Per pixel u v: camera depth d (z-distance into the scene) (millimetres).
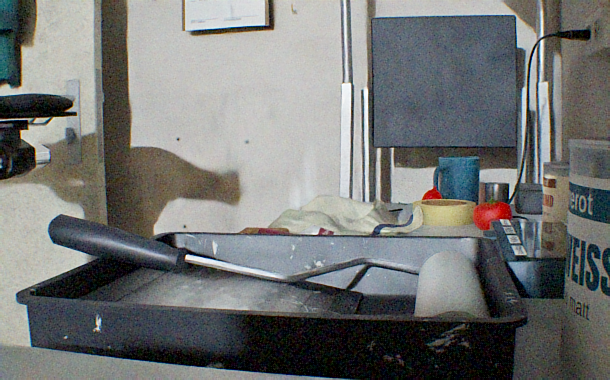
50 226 481
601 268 324
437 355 328
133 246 469
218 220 1631
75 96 1469
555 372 390
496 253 484
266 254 588
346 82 1298
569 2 1262
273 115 1566
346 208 1041
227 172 1610
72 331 368
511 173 1458
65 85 1476
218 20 1523
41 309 370
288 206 1586
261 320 338
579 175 344
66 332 369
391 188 1524
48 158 1182
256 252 590
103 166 1517
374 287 573
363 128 1334
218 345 351
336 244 575
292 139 1563
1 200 1550
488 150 1463
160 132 1638
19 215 1544
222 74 1582
